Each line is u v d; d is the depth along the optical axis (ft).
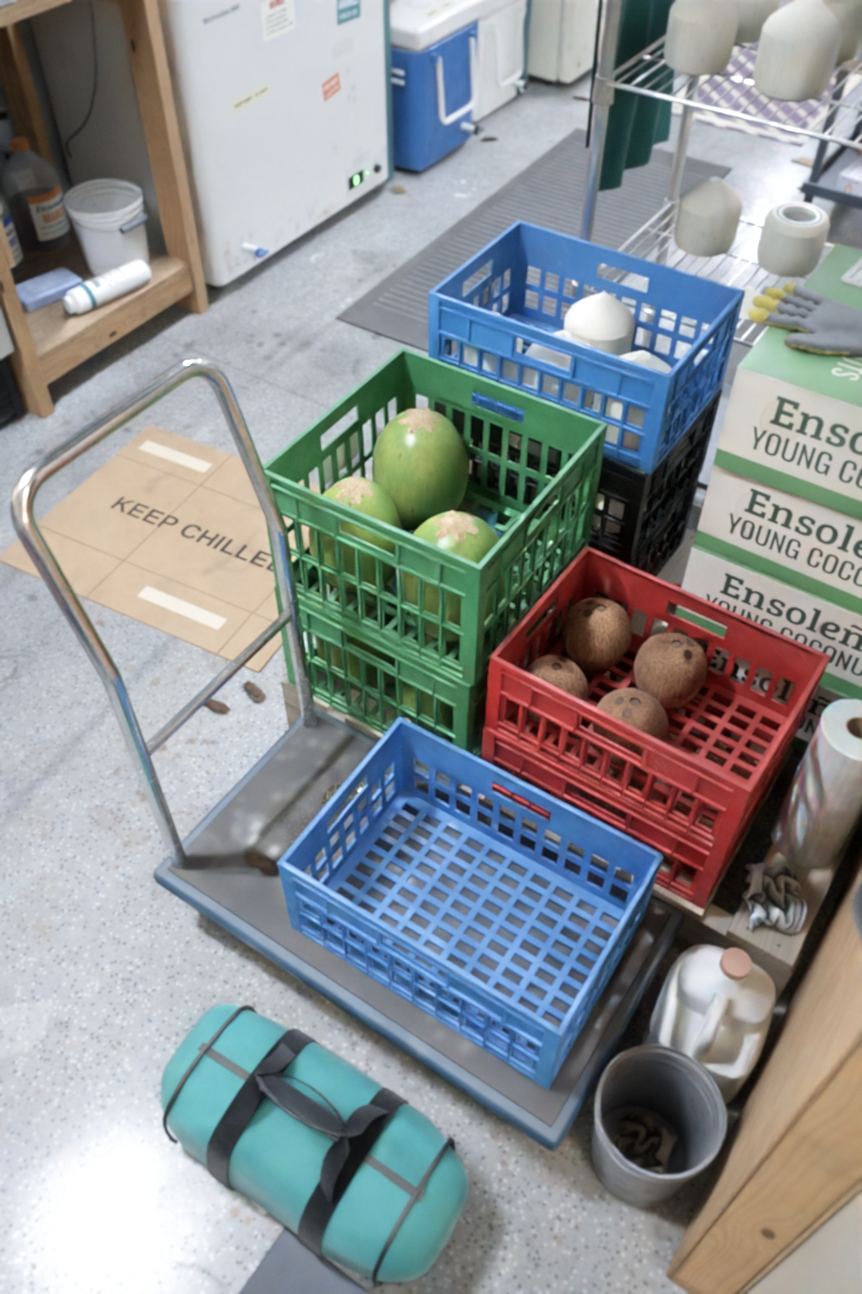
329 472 5.738
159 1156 5.038
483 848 5.491
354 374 9.276
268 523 4.907
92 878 6.012
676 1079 4.855
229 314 9.906
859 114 10.847
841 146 10.856
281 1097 4.534
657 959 5.132
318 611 5.662
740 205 6.815
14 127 9.695
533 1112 4.645
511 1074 4.753
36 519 8.012
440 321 5.891
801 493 4.952
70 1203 4.902
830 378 4.650
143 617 7.324
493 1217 4.871
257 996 5.559
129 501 8.122
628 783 5.100
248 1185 4.633
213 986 5.594
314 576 5.791
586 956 5.106
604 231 10.943
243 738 6.665
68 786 6.422
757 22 6.062
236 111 9.108
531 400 5.545
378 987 5.018
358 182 10.950
